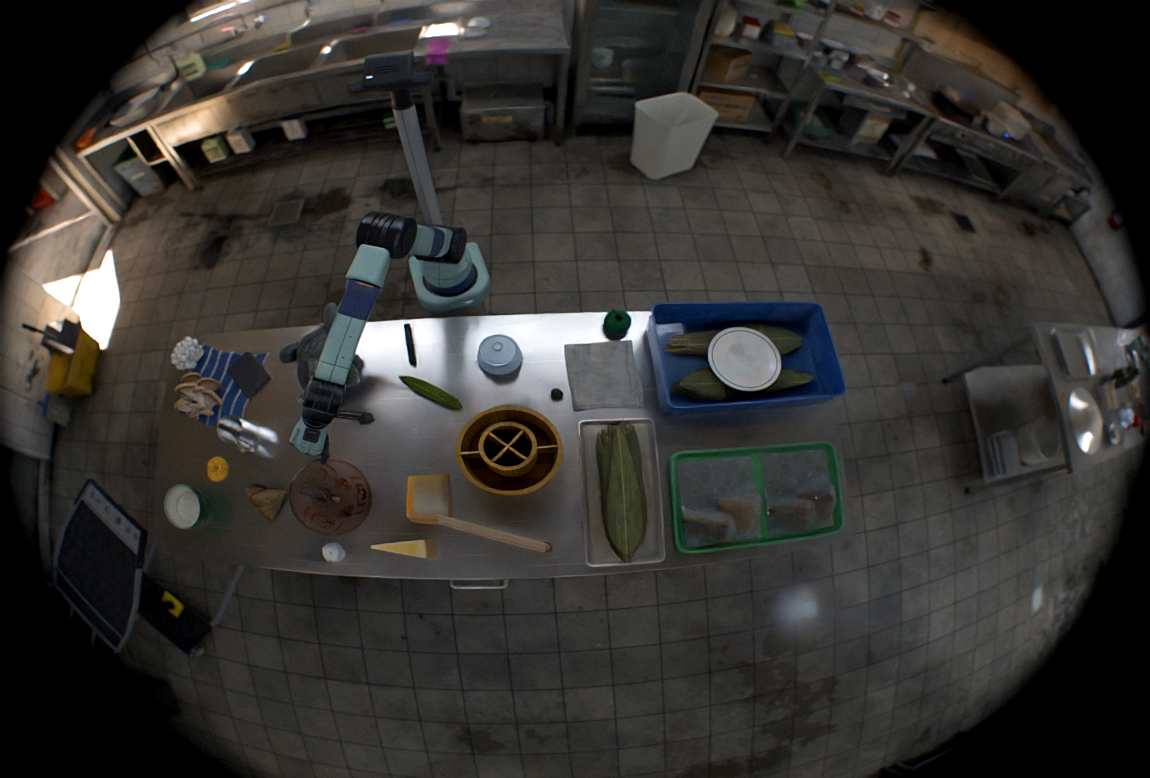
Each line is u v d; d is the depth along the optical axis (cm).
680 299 243.1
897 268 263.2
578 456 130.0
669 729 166.3
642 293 243.1
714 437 133.7
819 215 273.2
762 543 121.1
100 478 187.5
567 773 155.2
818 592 192.7
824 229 269.0
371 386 133.9
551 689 173.1
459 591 187.9
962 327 251.5
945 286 262.3
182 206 257.2
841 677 175.3
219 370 132.5
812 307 138.2
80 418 198.4
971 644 177.7
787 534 124.1
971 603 187.7
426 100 230.7
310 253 243.8
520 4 211.7
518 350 132.5
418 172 122.5
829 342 133.1
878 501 209.6
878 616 187.4
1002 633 178.5
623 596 190.8
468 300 152.1
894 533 203.6
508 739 161.8
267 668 163.9
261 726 149.3
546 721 166.6
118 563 112.7
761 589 193.2
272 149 254.6
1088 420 137.2
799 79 232.1
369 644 175.3
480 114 252.3
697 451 129.8
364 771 146.6
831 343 132.2
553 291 240.8
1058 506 209.1
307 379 122.4
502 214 257.4
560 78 224.3
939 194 298.7
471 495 124.7
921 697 166.9
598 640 182.9
